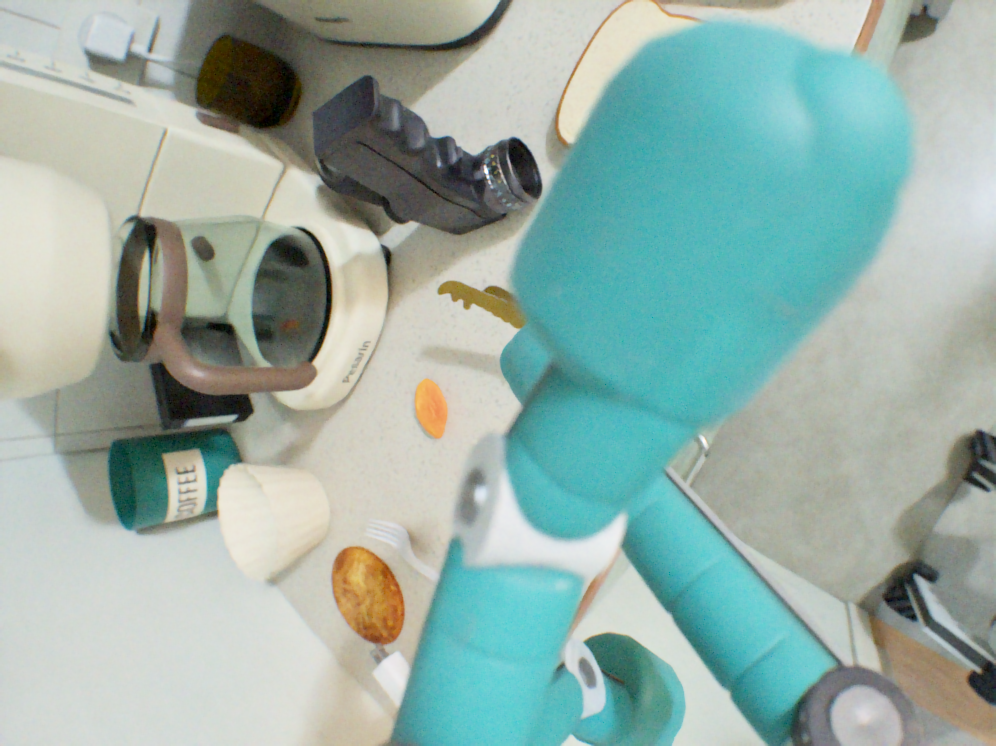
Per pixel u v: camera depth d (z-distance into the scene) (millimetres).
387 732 385
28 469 426
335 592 415
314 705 378
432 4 292
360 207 402
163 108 315
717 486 1130
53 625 308
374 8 301
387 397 386
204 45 426
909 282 934
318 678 405
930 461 914
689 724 527
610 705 77
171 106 330
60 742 237
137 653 334
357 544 408
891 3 476
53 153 243
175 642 364
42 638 293
